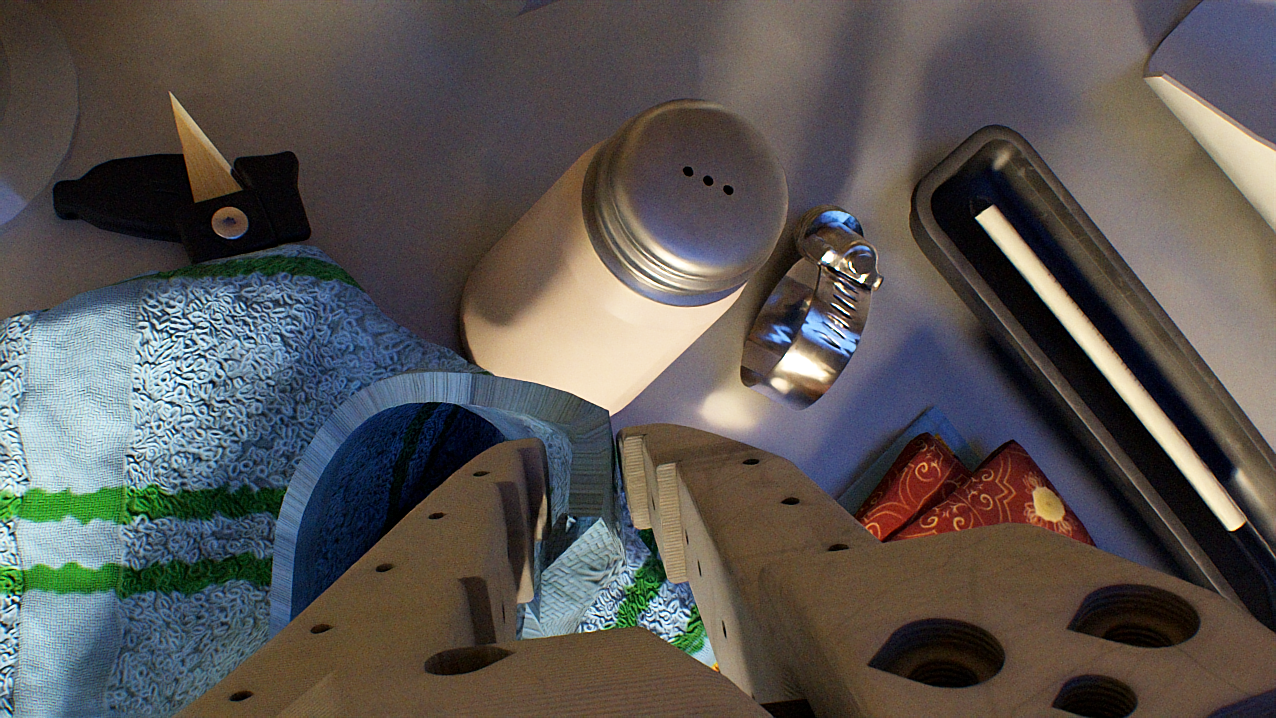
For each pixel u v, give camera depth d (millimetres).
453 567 95
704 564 102
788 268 343
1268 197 374
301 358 253
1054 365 362
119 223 276
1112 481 355
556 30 337
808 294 330
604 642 59
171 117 293
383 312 298
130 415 248
